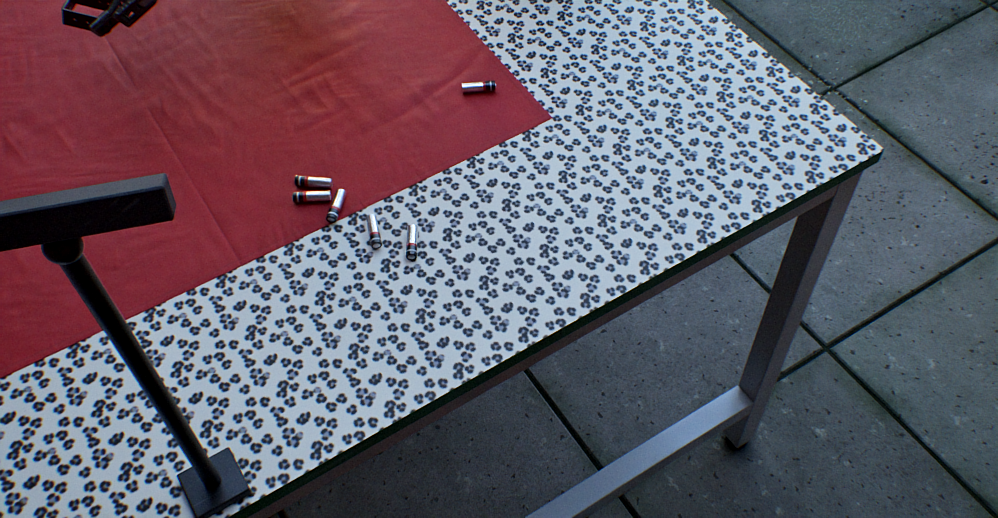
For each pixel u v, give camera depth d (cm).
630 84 144.3
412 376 115.4
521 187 132.8
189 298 122.8
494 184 133.2
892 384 216.5
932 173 252.5
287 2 156.6
